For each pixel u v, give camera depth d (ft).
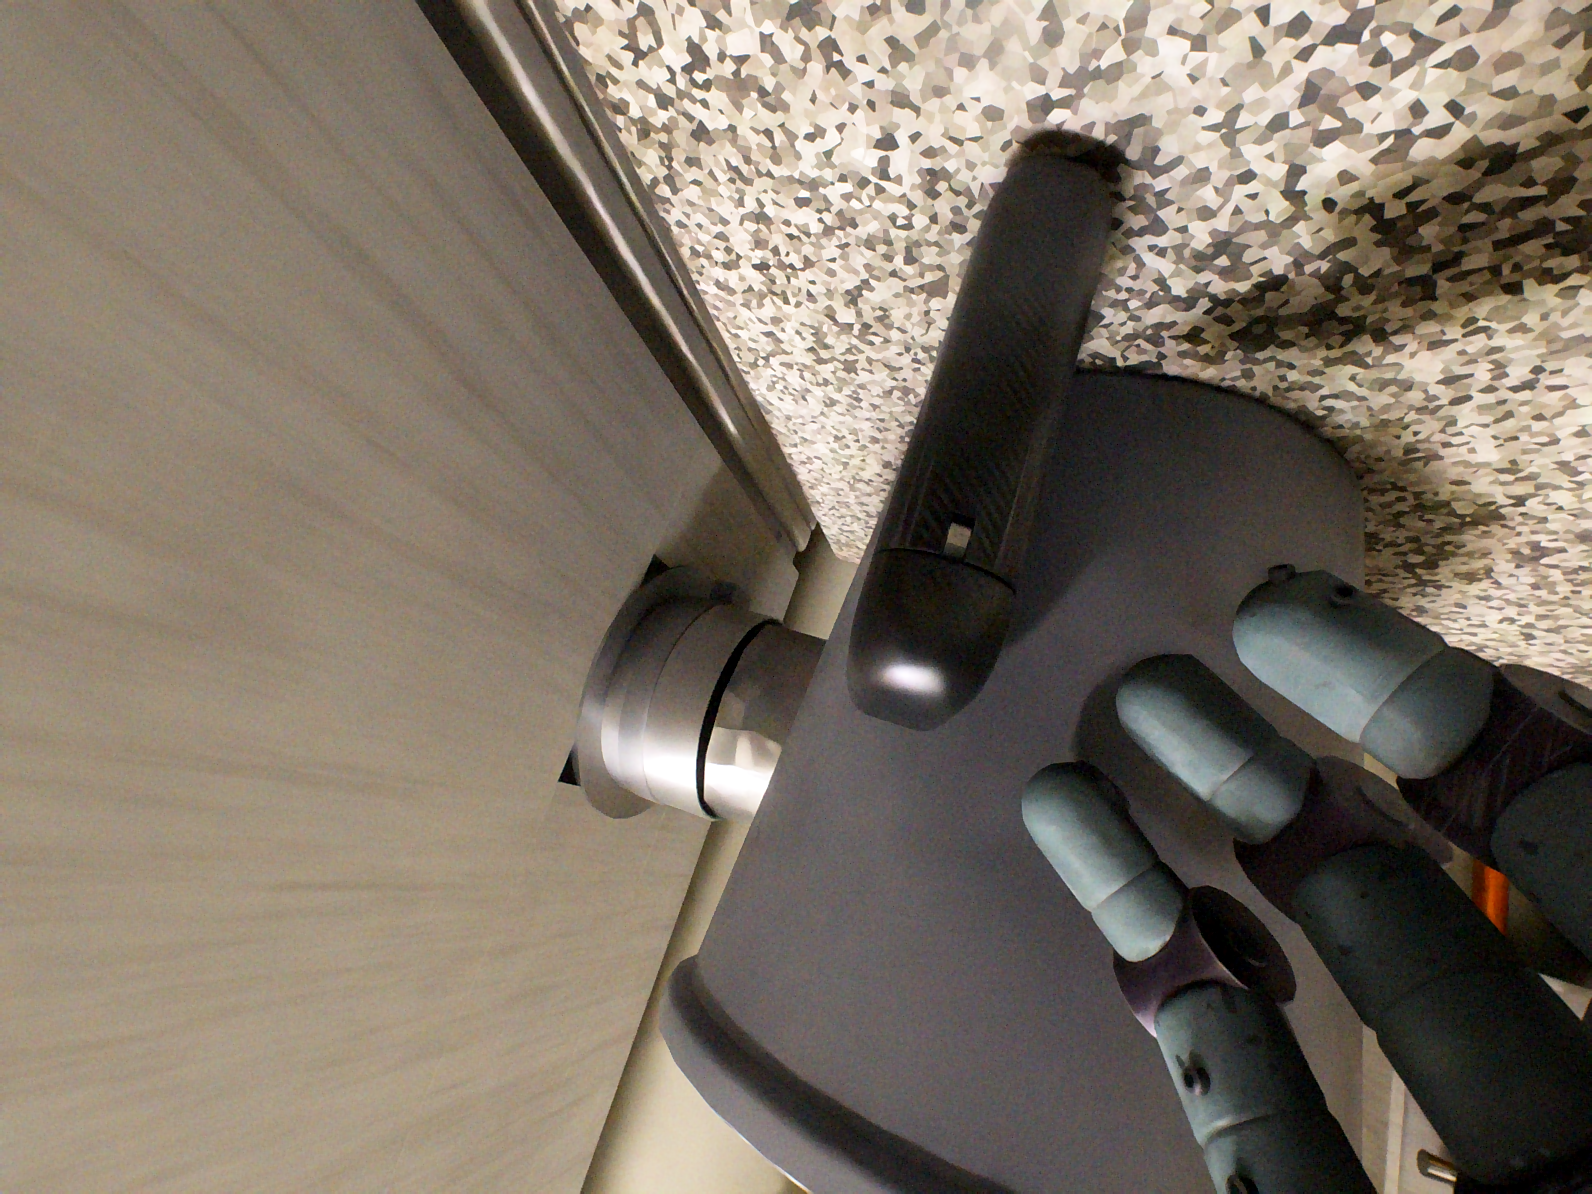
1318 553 0.433
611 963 1.266
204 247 0.493
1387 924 0.220
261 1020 0.661
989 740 0.388
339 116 0.554
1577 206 0.296
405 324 0.643
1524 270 0.327
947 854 0.369
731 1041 0.389
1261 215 0.343
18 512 0.436
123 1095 0.564
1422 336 0.376
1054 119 0.332
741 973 0.413
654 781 1.059
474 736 0.834
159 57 0.450
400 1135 0.865
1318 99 0.290
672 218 0.474
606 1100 1.367
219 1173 0.655
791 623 2.070
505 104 0.703
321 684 0.643
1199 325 0.416
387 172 0.598
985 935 0.346
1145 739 0.300
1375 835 0.236
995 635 0.270
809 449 0.717
